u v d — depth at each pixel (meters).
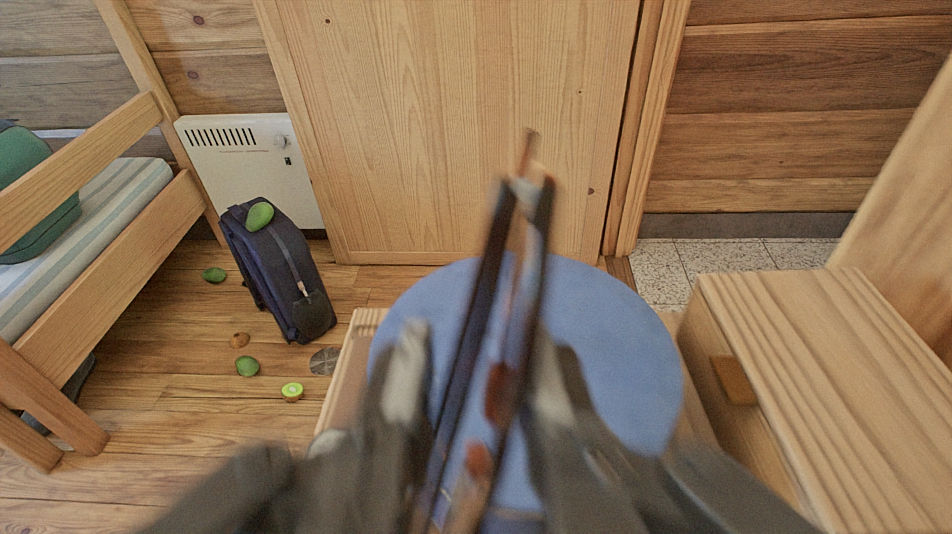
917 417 0.255
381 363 0.114
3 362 1.001
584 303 0.316
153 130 1.592
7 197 1.024
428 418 0.116
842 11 1.218
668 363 0.279
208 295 1.660
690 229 1.702
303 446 1.222
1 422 1.092
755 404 0.276
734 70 1.330
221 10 1.318
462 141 1.365
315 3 1.151
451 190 1.479
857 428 0.252
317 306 1.379
